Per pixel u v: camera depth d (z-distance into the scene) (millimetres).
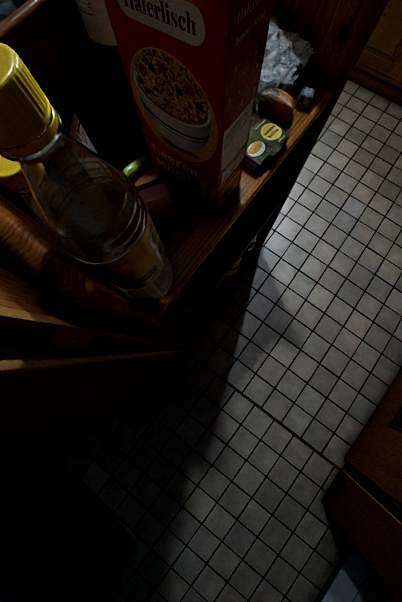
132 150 423
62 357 154
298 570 909
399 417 878
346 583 837
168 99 237
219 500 978
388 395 1001
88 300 155
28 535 970
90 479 1019
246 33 170
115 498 999
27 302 136
